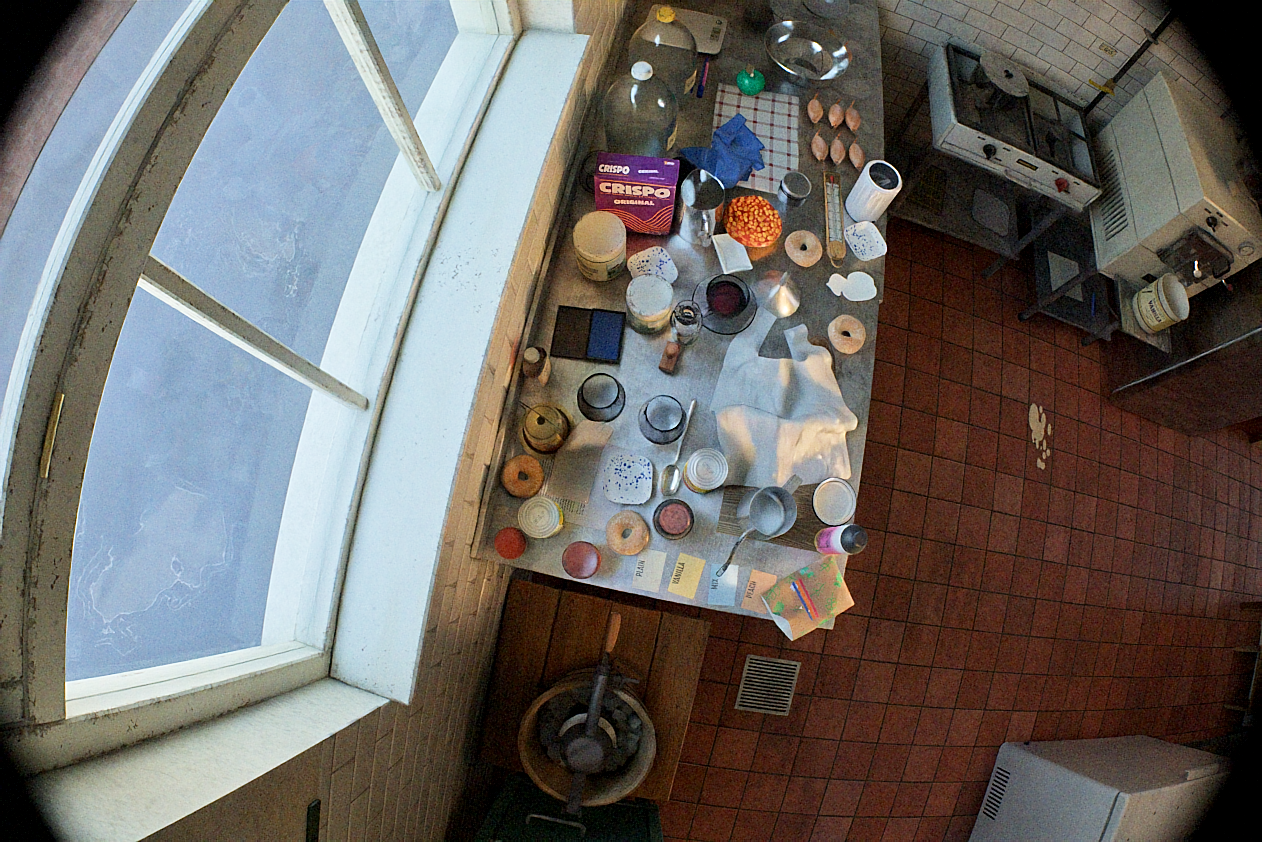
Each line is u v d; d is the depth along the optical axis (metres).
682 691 1.587
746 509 1.145
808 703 2.009
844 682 2.021
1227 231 1.109
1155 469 2.145
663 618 1.623
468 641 1.280
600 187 1.170
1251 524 2.082
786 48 1.429
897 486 2.143
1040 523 2.112
